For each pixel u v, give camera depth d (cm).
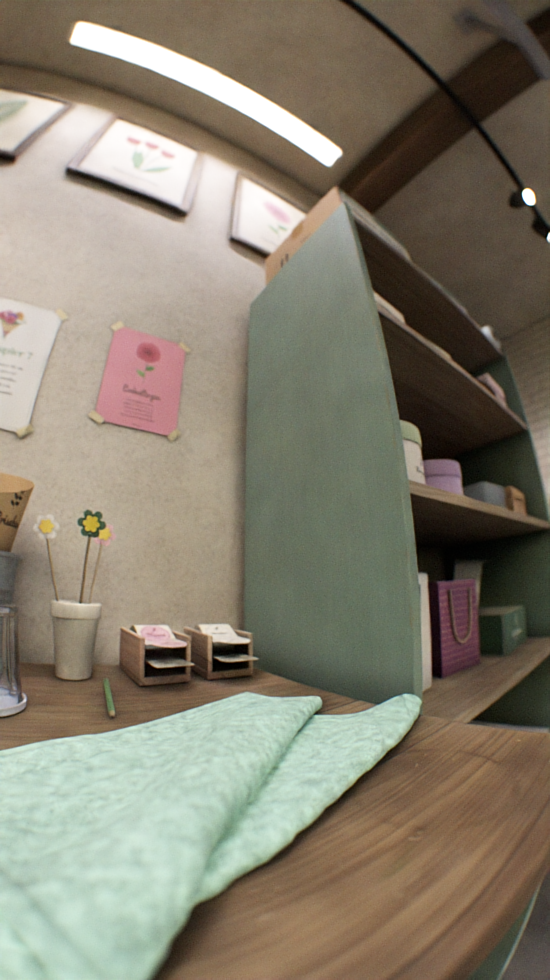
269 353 79.0
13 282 62.0
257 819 13.6
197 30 76.2
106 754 20.1
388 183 132.5
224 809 12.7
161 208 92.5
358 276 56.0
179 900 6.9
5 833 9.2
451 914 6.2
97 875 6.8
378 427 47.6
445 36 68.7
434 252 187.9
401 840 12.0
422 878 8.8
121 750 21.2
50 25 59.1
